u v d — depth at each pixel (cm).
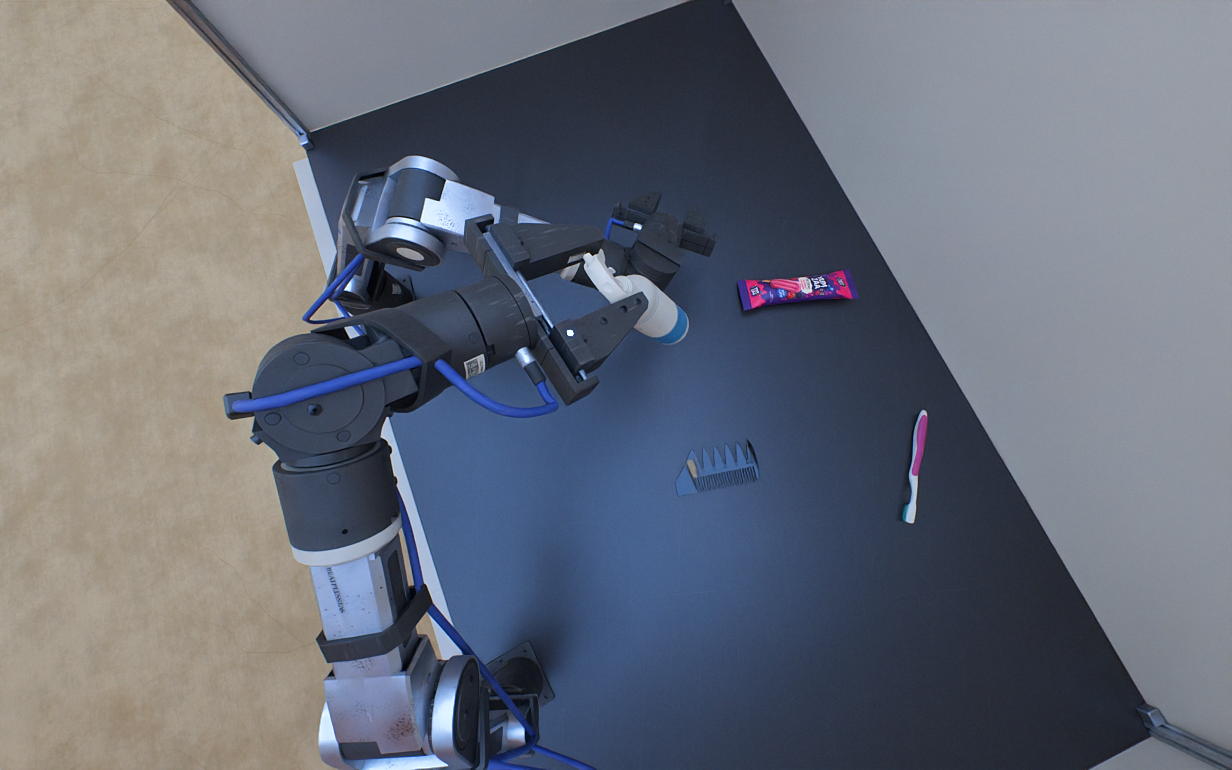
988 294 64.7
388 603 27.6
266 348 173.7
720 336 78.4
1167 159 42.2
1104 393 55.2
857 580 70.0
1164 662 61.3
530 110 88.3
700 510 72.3
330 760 30.6
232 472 163.9
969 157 59.6
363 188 47.0
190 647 151.7
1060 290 55.4
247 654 151.2
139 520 160.5
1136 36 41.0
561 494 72.9
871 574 70.2
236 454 165.2
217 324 175.9
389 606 27.7
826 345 78.0
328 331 29.1
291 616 153.6
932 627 68.5
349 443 24.0
